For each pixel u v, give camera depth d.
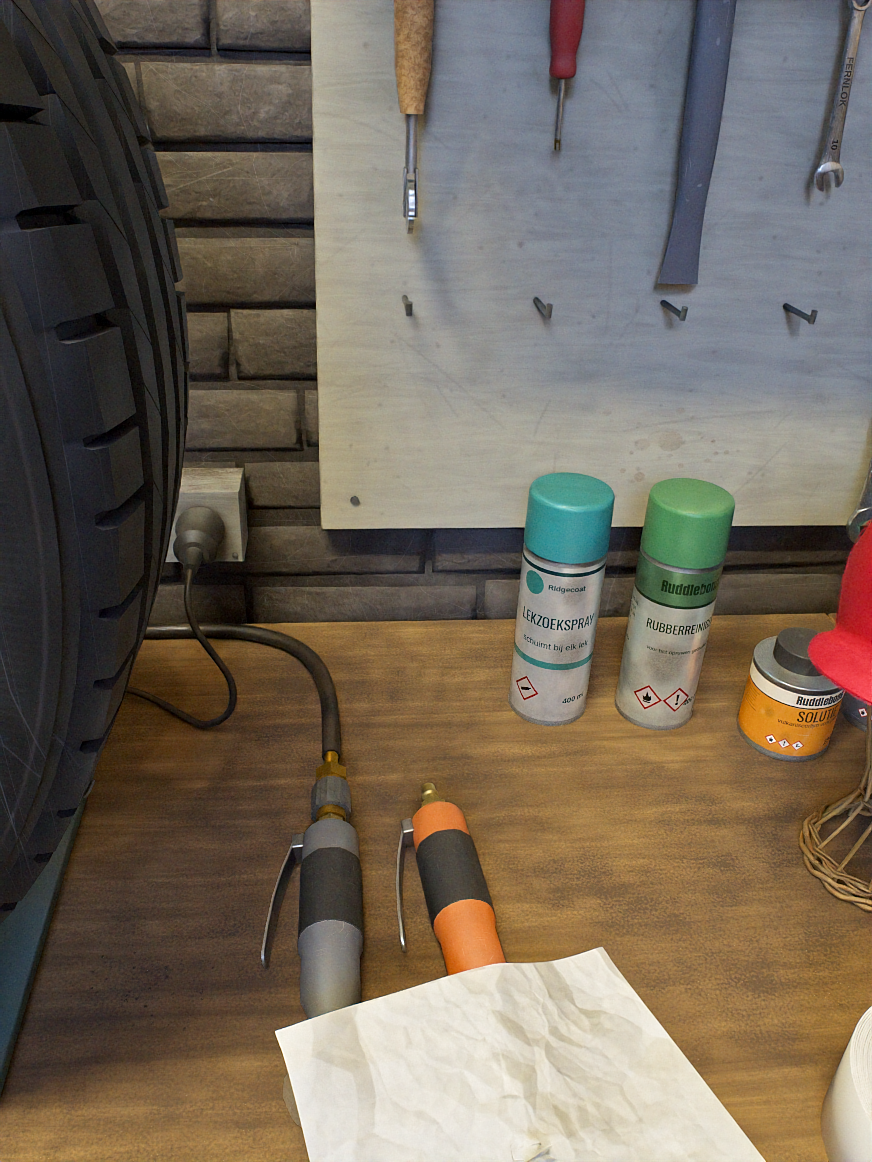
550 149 0.720
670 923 0.631
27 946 0.584
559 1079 0.519
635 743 0.787
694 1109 0.518
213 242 0.753
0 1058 0.519
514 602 0.947
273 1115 0.510
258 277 0.767
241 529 0.828
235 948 0.602
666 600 0.742
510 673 0.863
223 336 0.791
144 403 0.325
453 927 0.583
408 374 0.800
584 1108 0.510
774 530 0.930
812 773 0.762
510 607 0.949
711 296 0.788
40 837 0.357
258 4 0.670
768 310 0.798
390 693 0.832
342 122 0.698
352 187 0.722
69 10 0.318
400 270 0.757
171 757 0.751
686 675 0.777
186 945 0.602
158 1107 0.511
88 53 0.325
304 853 0.636
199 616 0.922
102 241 0.297
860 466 0.881
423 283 0.763
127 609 0.326
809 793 0.742
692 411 0.839
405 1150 0.478
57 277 0.259
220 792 0.721
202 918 0.621
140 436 0.330
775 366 0.824
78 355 0.270
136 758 0.749
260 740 0.773
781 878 0.667
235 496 0.810
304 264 0.766
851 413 0.853
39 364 0.266
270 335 0.793
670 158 0.730
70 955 0.591
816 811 0.725
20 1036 0.542
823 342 0.817
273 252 0.759
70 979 0.577
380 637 0.903
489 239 0.750
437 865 0.622
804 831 0.698
